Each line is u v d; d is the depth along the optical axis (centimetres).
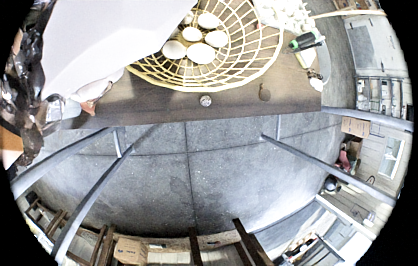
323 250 161.8
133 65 29.2
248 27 33.3
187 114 33.8
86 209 28.9
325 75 71.0
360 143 160.0
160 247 102.5
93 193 38.2
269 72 36.7
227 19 31.8
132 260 65.7
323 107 55.0
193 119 34.2
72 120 26.6
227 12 31.4
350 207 97.1
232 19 32.1
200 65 32.6
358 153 165.7
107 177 54.9
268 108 38.2
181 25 29.8
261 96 36.0
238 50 33.9
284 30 35.5
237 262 96.0
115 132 76.5
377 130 119.7
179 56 28.1
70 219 18.1
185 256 110.4
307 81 40.7
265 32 34.6
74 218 19.8
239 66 34.6
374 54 87.8
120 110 30.1
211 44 29.4
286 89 38.8
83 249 56.0
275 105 38.6
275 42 35.8
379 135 110.9
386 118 14.3
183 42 30.2
